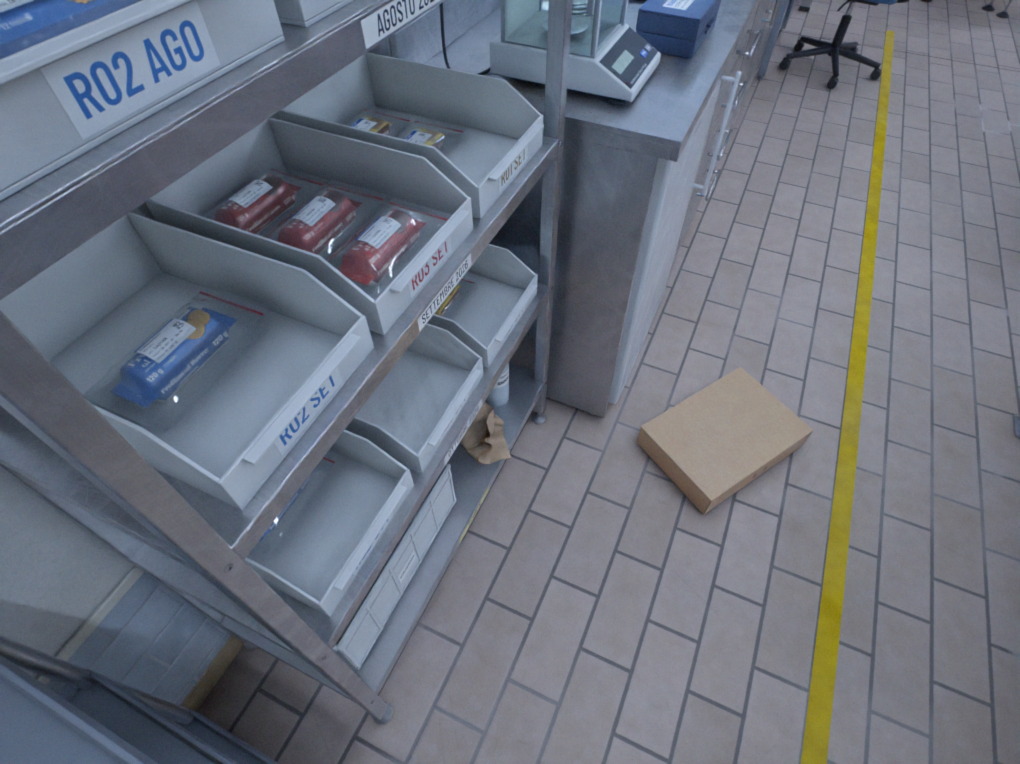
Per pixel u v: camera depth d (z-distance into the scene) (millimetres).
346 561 886
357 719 1231
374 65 1025
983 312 2014
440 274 788
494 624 1355
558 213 1167
